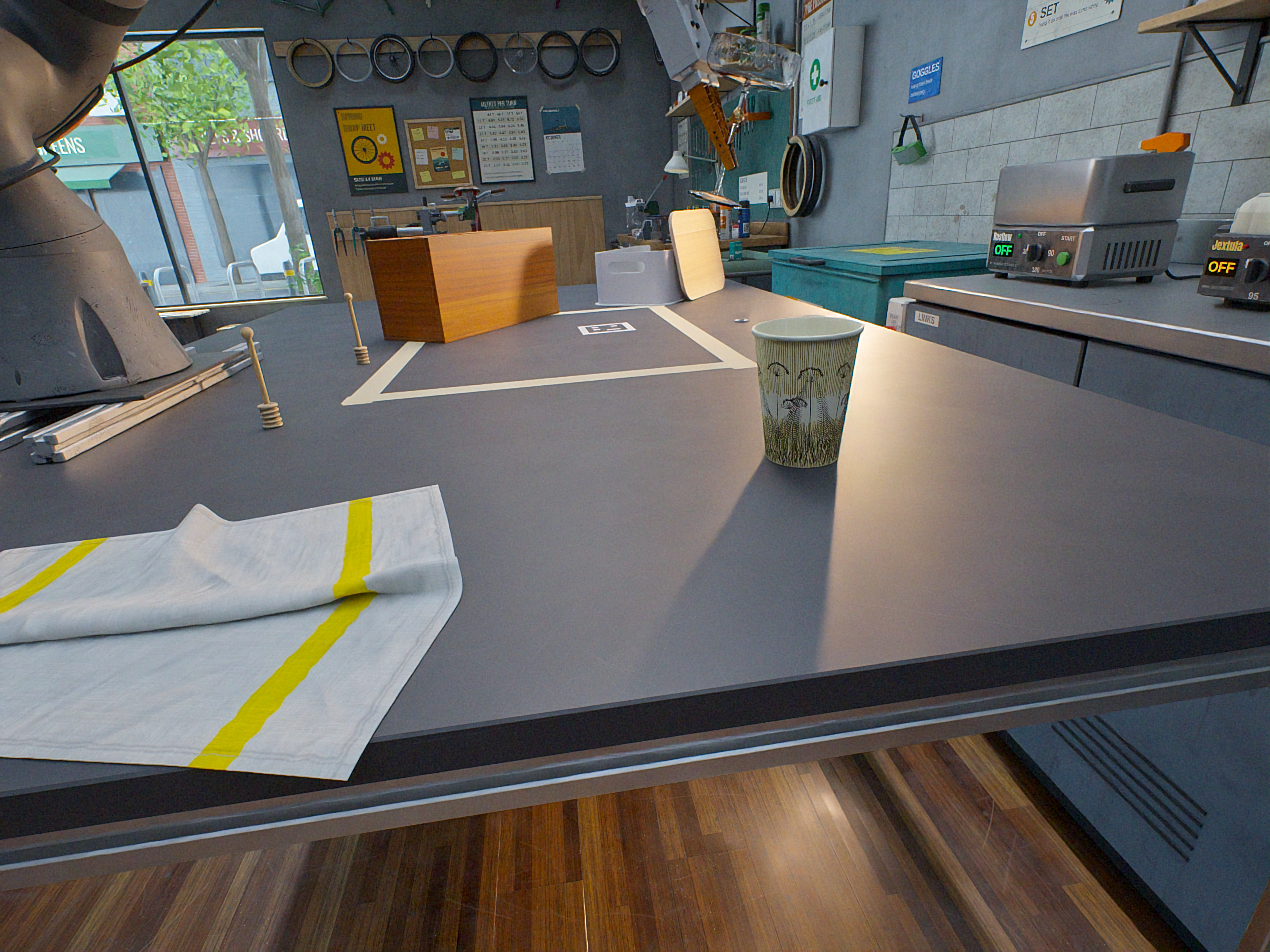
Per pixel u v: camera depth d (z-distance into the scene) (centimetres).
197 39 573.6
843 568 38.1
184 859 29.7
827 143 310.2
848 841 118.0
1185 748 88.6
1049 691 34.7
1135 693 34.6
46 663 33.8
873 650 31.0
